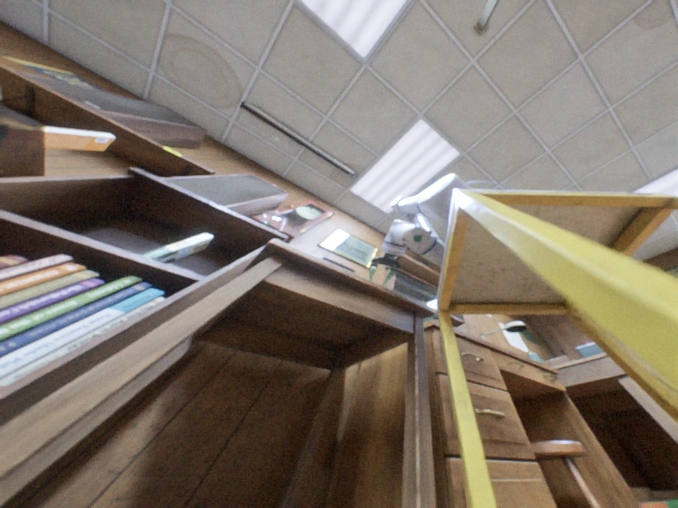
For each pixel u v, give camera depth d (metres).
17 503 0.297
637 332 0.053
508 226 0.125
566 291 0.077
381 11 1.124
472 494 0.186
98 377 0.187
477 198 0.209
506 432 0.487
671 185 1.812
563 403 0.865
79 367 0.351
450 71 1.299
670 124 1.512
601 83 1.351
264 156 1.608
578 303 0.072
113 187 0.596
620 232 0.328
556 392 0.899
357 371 0.766
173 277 0.489
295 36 1.187
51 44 1.192
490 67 1.290
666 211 0.276
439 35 1.195
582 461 0.720
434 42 1.213
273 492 0.439
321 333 0.665
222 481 0.412
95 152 0.830
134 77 1.292
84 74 1.193
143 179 0.625
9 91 0.732
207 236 0.621
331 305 0.429
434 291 1.628
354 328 0.648
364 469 0.452
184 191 0.659
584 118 1.478
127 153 0.871
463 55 1.252
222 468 0.424
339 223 1.668
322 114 1.434
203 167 0.917
